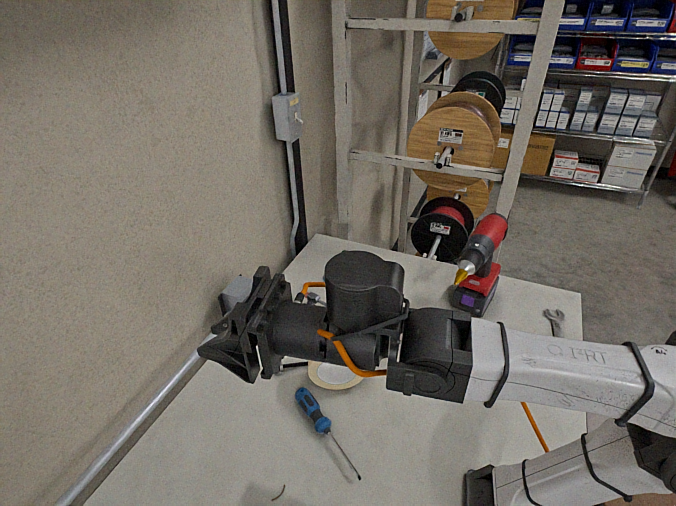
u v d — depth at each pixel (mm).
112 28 594
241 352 439
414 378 370
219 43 799
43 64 522
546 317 982
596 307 2254
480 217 3038
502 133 3174
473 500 544
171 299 836
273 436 762
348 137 1276
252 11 866
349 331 371
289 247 1272
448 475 696
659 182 3386
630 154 2902
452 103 1324
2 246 525
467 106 1289
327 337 386
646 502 888
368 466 712
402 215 2356
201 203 855
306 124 1195
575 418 772
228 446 749
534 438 743
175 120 741
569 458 453
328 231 1540
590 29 2620
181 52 719
